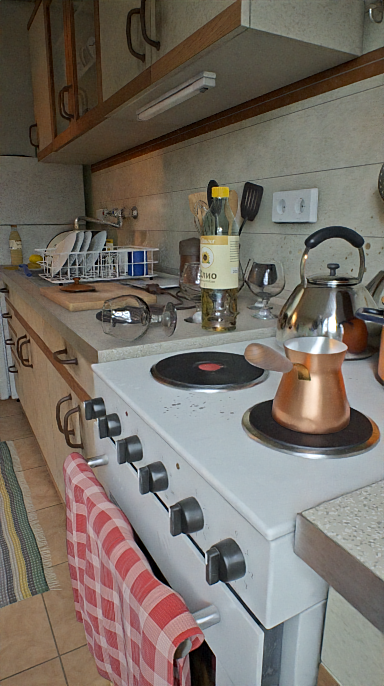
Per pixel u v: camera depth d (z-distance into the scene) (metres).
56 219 2.613
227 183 1.401
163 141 1.747
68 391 1.269
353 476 0.424
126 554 0.510
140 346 0.821
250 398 0.617
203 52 0.898
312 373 0.487
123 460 0.600
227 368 0.720
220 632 0.445
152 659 0.426
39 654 1.132
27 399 2.197
